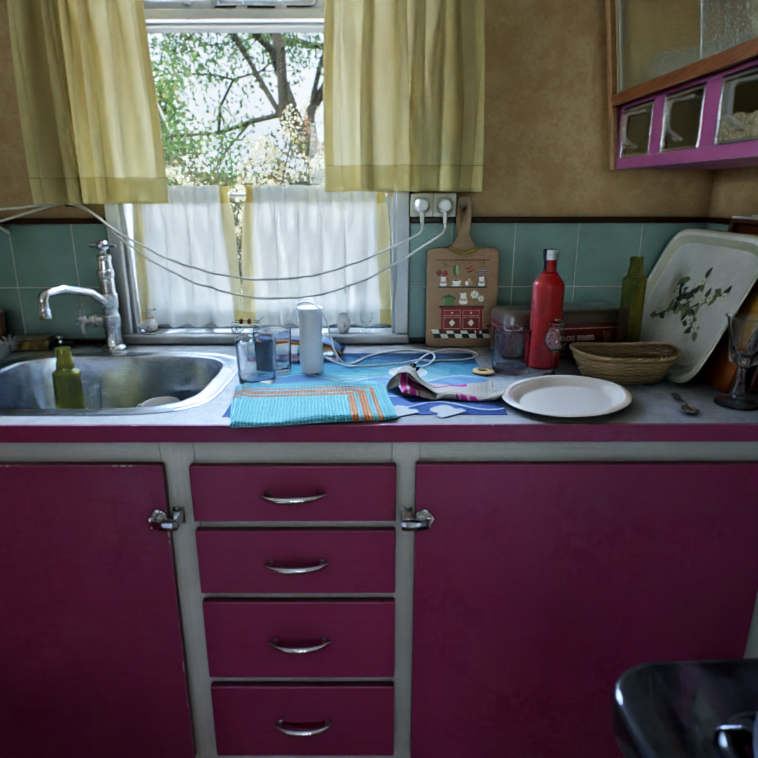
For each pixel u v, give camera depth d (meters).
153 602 1.121
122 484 1.053
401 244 1.492
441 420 1.036
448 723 1.200
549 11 1.362
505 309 1.401
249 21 1.441
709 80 0.982
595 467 1.044
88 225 1.488
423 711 1.192
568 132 1.434
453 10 1.260
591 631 1.139
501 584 1.110
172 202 1.494
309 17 1.421
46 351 1.492
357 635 1.141
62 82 1.319
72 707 1.190
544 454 1.055
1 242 1.499
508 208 1.483
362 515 1.070
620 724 0.441
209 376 1.428
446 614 1.128
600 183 1.466
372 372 1.308
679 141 1.154
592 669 1.163
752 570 1.101
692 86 1.041
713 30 0.928
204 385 1.439
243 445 1.051
